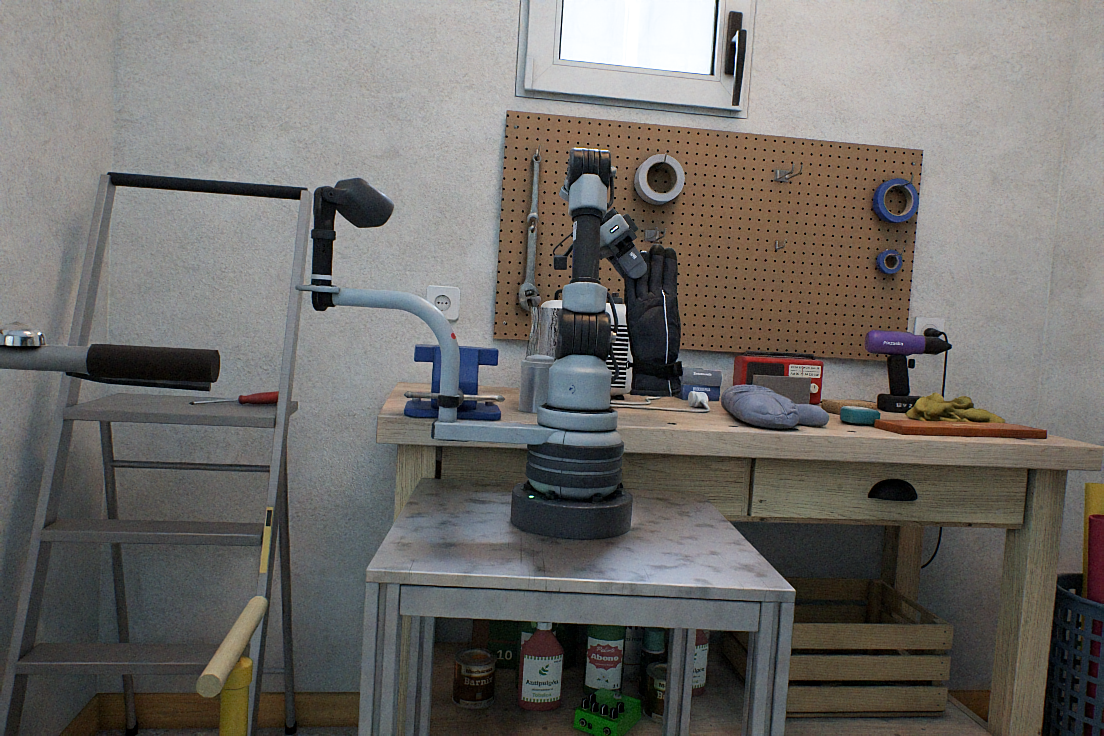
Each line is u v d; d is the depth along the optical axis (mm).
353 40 1924
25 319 1523
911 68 2114
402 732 1472
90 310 1597
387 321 1980
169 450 1933
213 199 1907
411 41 1942
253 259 1928
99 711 1937
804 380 1770
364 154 1945
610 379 1159
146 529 1479
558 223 1997
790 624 949
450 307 1989
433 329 1127
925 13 2108
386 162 1954
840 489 1565
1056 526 1621
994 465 1543
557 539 1094
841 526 2177
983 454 1539
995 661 1694
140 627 1952
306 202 1698
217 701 1975
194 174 1897
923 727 1703
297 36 1907
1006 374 2211
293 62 1909
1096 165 2071
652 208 2026
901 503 1584
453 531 1102
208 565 1964
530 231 1972
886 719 1728
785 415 1499
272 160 1918
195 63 1881
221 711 1081
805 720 1701
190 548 1955
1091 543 1660
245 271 1928
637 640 1832
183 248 1906
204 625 1972
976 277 2179
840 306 2110
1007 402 2217
